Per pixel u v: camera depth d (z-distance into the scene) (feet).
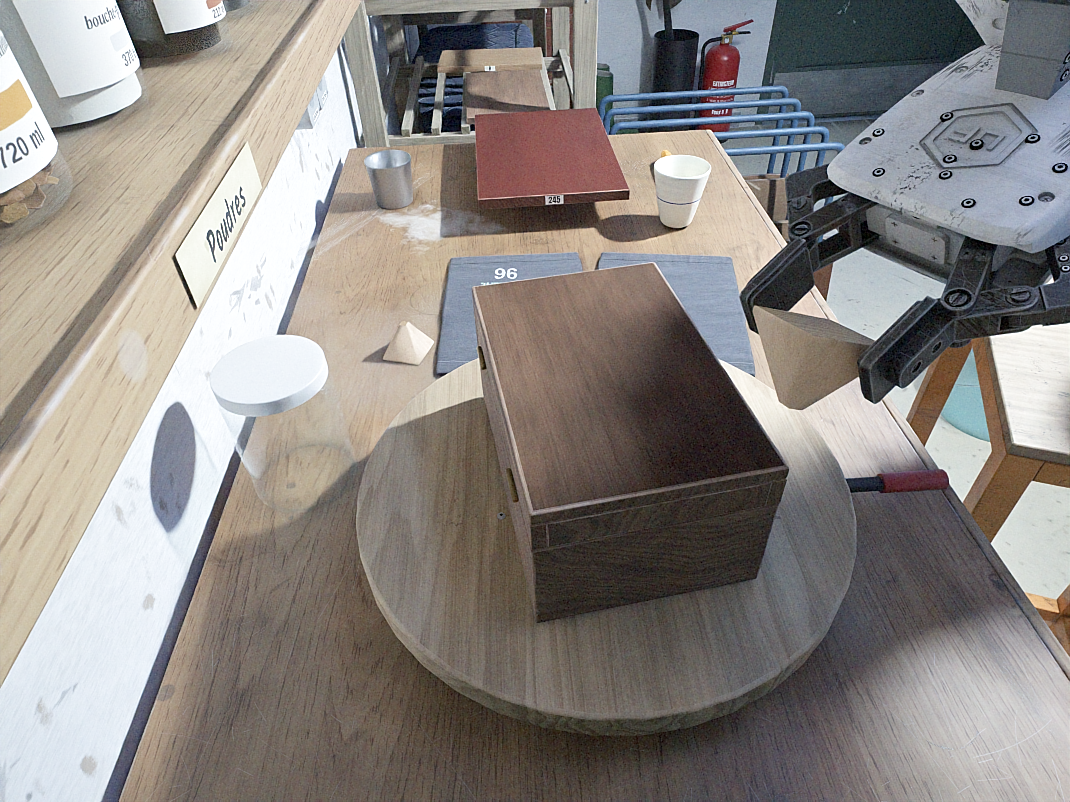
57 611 1.486
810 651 1.558
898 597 1.863
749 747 1.587
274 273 2.964
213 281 0.822
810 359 0.995
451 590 1.646
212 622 1.861
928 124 1.054
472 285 3.027
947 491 2.132
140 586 1.800
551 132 3.887
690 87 10.664
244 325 2.596
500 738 1.615
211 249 0.813
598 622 1.573
